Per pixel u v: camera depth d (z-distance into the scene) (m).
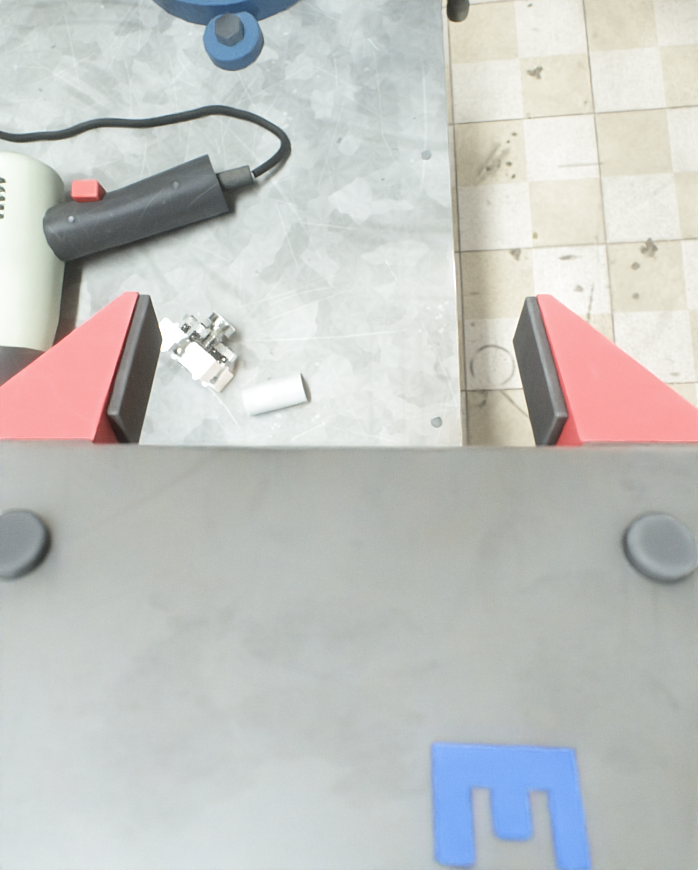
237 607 0.050
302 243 0.445
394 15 0.462
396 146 0.447
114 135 0.478
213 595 0.051
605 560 0.053
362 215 0.443
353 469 0.058
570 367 0.099
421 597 0.051
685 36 1.364
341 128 0.454
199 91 0.474
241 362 0.439
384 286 0.433
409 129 0.447
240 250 0.451
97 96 0.485
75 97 0.487
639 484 0.057
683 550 0.051
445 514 0.056
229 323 0.444
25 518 0.053
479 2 1.439
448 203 0.436
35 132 0.481
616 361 0.100
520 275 1.338
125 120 0.472
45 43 0.499
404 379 0.423
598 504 0.056
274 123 0.462
